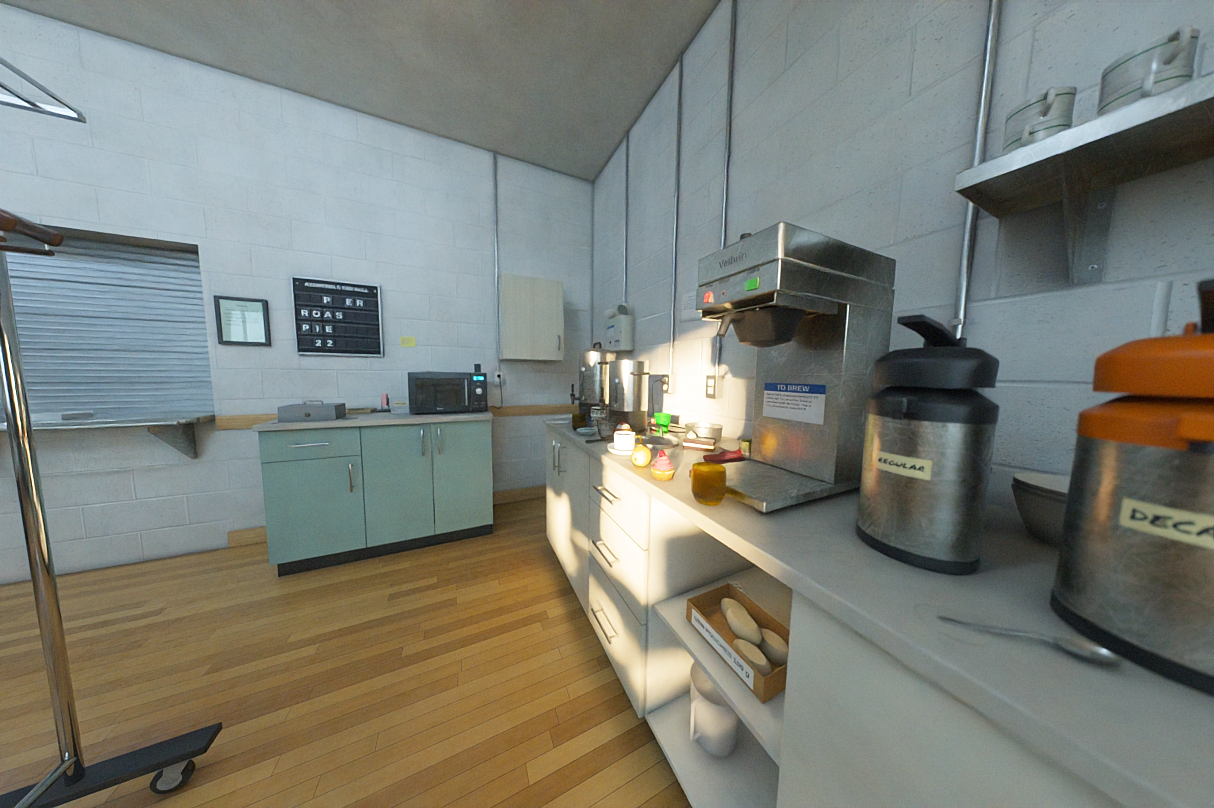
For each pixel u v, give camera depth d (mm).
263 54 1751
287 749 962
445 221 2409
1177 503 303
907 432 486
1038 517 568
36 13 1562
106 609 1504
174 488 1910
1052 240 663
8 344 687
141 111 1732
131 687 1141
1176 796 223
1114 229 600
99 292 1858
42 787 722
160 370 1997
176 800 846
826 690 452
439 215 2388
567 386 2958
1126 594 329
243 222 1939
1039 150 532
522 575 1798
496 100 2028
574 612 1527
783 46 1194
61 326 1814
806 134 1124
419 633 1393
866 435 560
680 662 1004
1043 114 571
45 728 1009
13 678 1168
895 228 901
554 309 2539
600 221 2777
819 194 1088
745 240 666
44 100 1595
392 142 2225
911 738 366
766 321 698
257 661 1249
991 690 297
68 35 1609
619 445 1134
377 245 2239
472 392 2162
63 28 1601
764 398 909
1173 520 305
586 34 1624
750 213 1348
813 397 782
